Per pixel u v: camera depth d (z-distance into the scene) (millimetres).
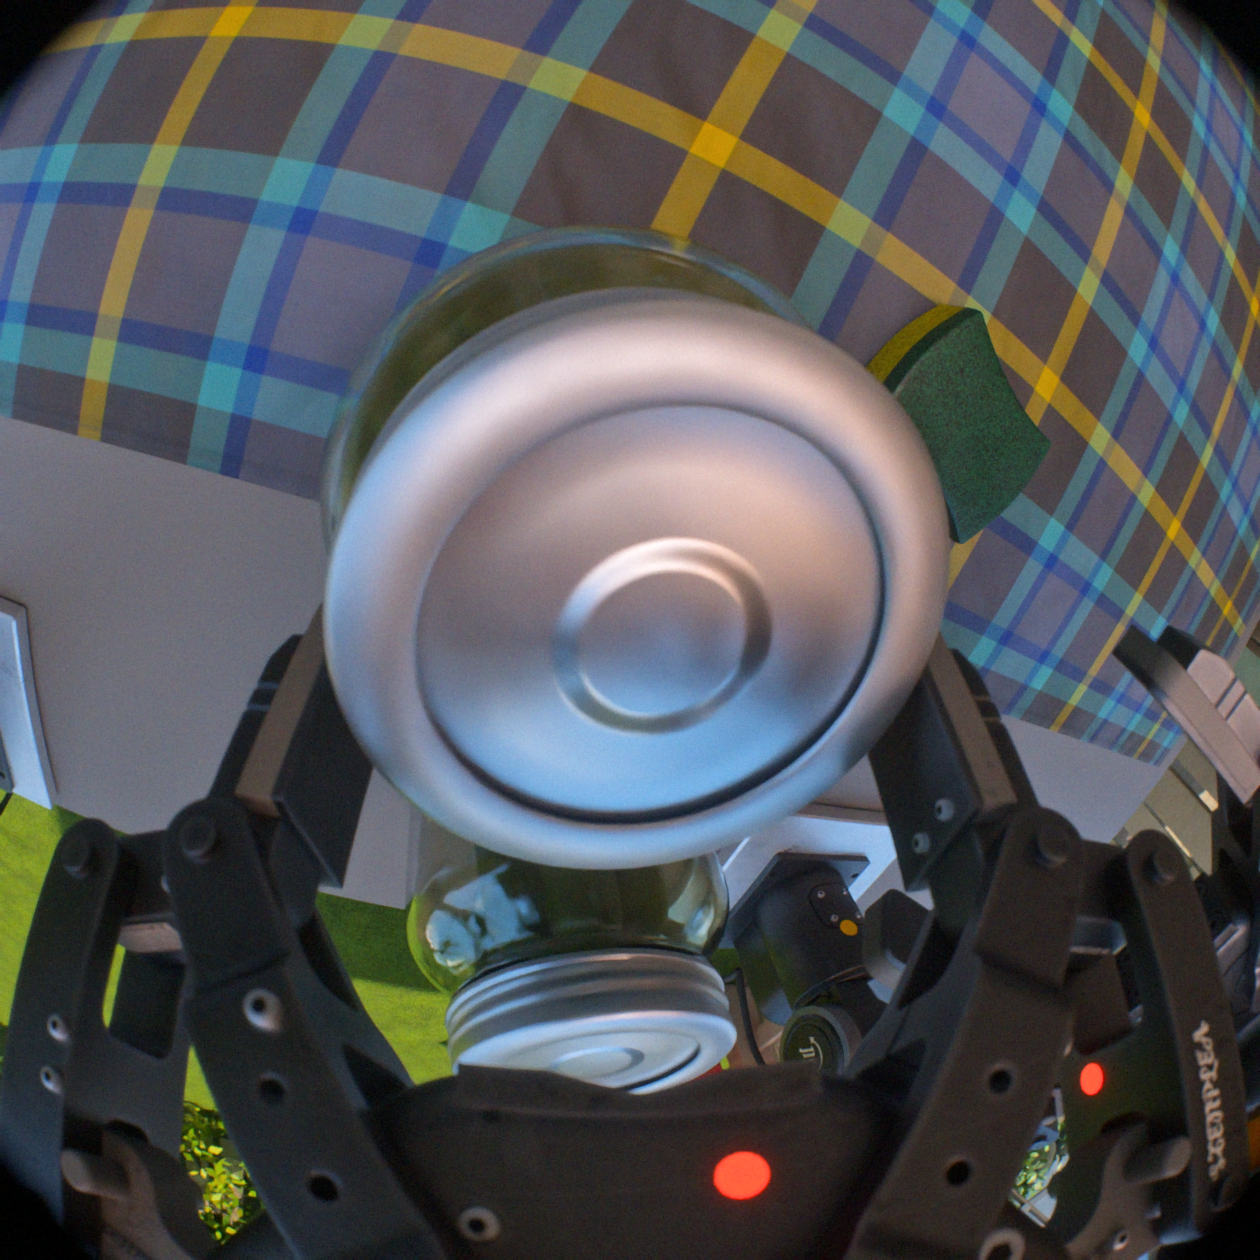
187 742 257
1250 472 324
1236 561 373
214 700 250
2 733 210
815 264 209
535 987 122
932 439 227
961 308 210
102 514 193
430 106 152
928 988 64
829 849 376
